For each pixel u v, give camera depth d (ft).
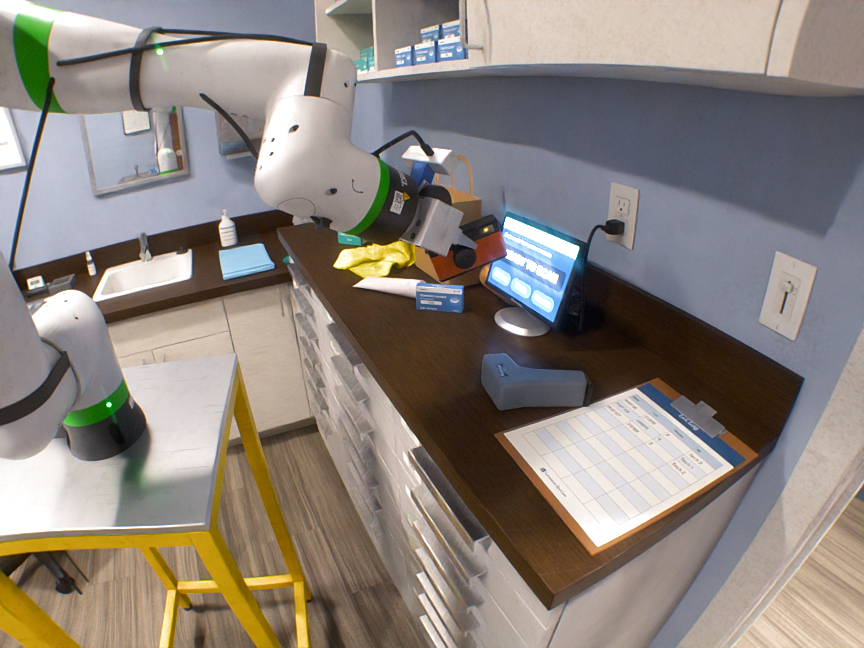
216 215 6.777
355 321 3.155
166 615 3.674
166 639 3.447
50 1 4.528
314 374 5.139
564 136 2.987
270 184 1.568
